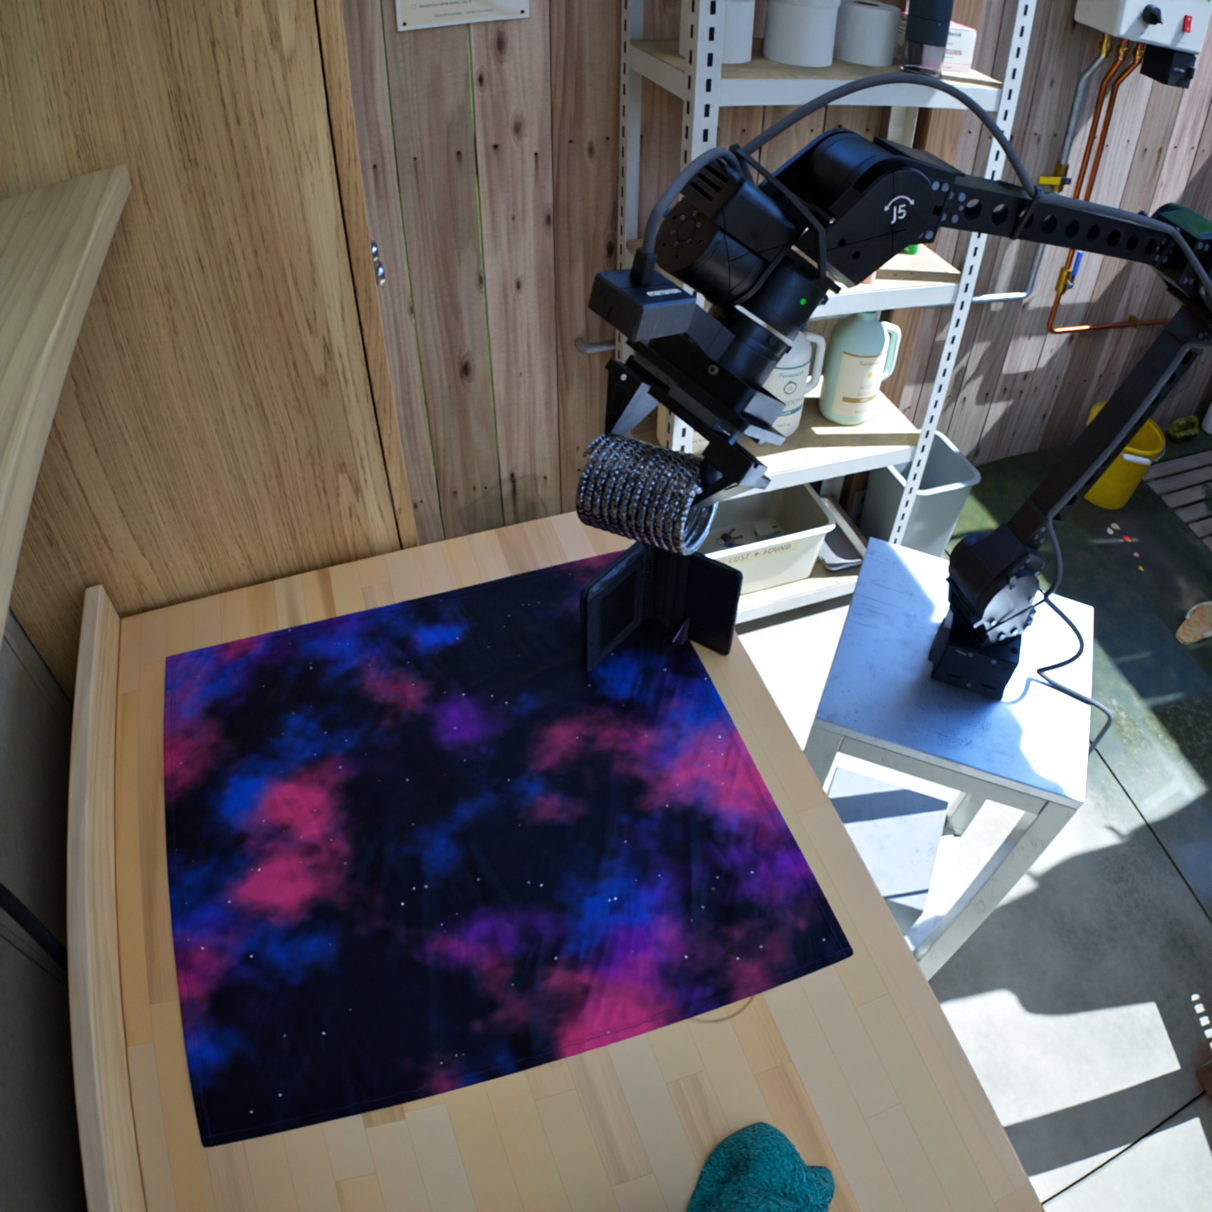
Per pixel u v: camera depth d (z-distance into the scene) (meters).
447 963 0.594
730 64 1.152
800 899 0.629
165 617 0.820
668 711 0.749
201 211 0.597
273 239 0.635
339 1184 0.478
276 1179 0.477
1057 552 0.804
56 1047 0.614
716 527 2.110
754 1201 0.439
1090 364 2.283
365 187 1.369
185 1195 0.461
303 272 0.664
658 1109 0.522
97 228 0.446
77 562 0.774
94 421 0.683
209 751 0.713
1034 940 1.487
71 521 0.741
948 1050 0.541
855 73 1.162
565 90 1.354
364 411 0.778
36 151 0.510
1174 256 0.610
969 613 0.926
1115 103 1.654
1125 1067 1.289
